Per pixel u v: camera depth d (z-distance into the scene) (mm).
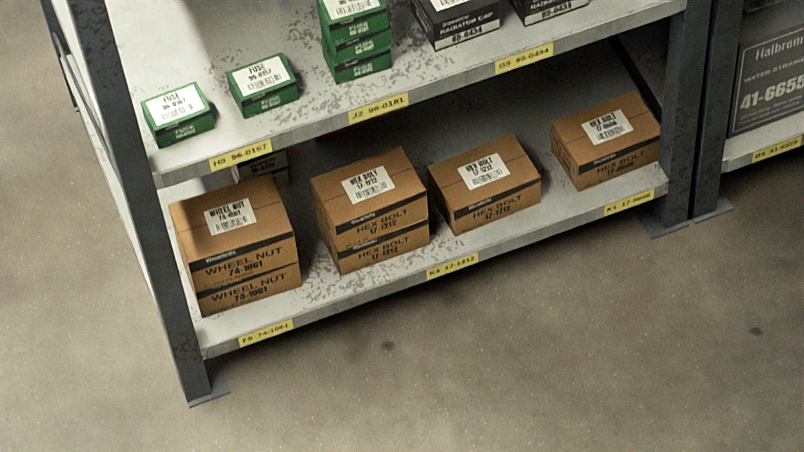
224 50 2282
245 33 2296
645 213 2714
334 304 2523
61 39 2768
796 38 2514
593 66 2728
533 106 2692
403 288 2557
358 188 2474
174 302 2384
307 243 2574
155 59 2279
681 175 2604
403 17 2297
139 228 2243
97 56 1994
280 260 2458
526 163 2558
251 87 2199
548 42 2264
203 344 2489
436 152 2653
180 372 2510
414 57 2259
